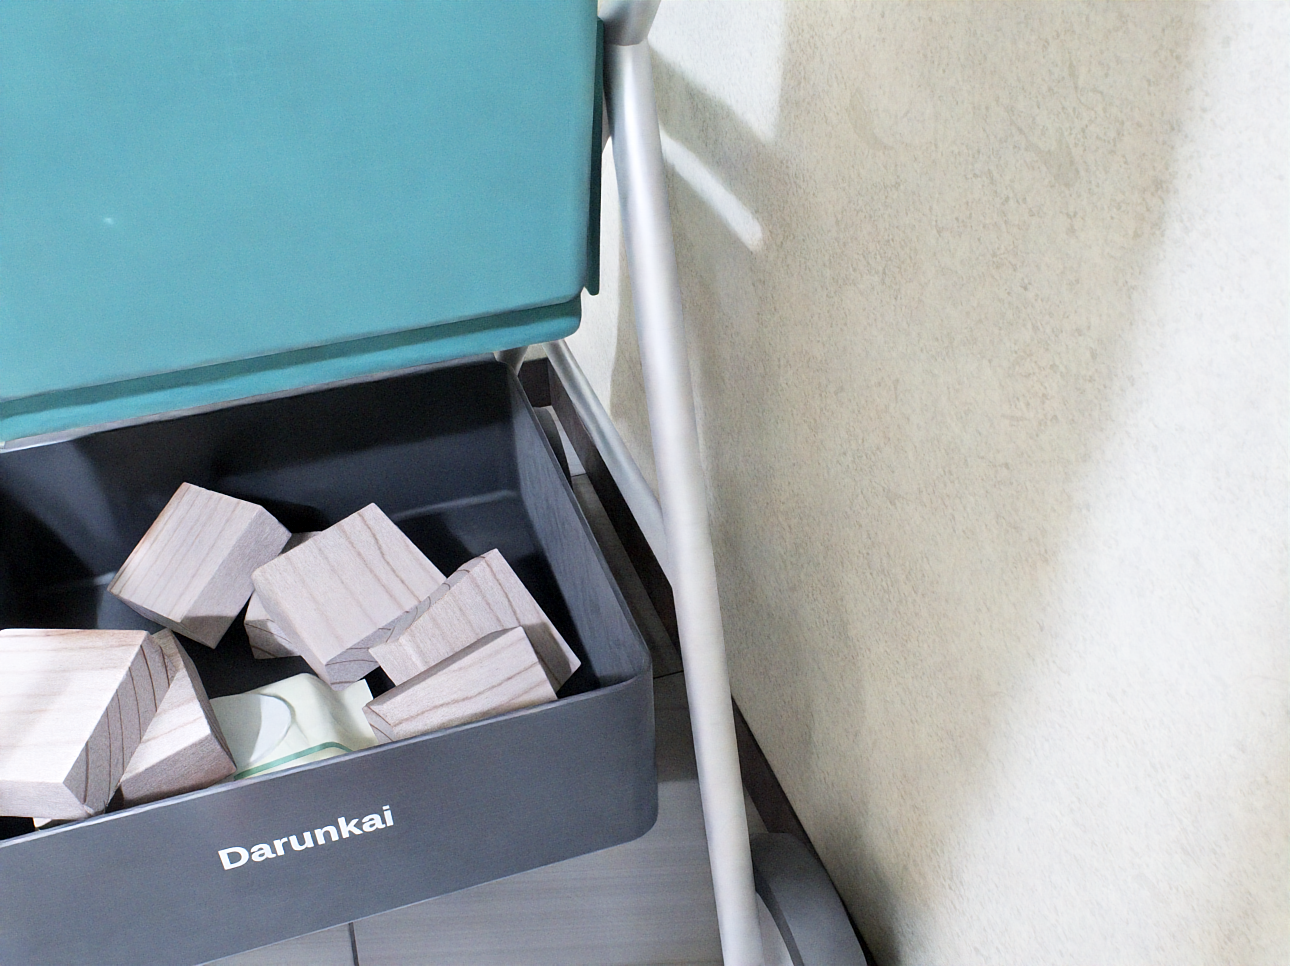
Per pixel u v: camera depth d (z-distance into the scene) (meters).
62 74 0.386
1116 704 0.408
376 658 0.687
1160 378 0.352
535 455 0.812
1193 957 0.395
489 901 0.808
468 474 0.908
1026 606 0.451
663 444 0.545
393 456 0.879
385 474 0.885
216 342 0.497
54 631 0.624
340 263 0.483
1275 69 0.289
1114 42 0.341
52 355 0.476
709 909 0.796
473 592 0.704
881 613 0.583
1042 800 0.470
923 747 0.568
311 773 0.556
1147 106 0.334
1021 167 0.396
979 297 0.438
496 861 0.628
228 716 0.670
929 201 0.458
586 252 0.527
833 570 0.631
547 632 0.730
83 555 0.846
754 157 0.618
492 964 0.769
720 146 0.662
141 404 0.540
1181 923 0.398
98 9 0.373
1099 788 0.429
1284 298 0.301
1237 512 0.333
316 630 0.714
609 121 0.510
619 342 0.980
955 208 0.441
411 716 0.624
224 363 0.541
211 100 0.409
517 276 0.519
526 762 0.595
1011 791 0.493
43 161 0.408
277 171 0.440
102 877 0.551
